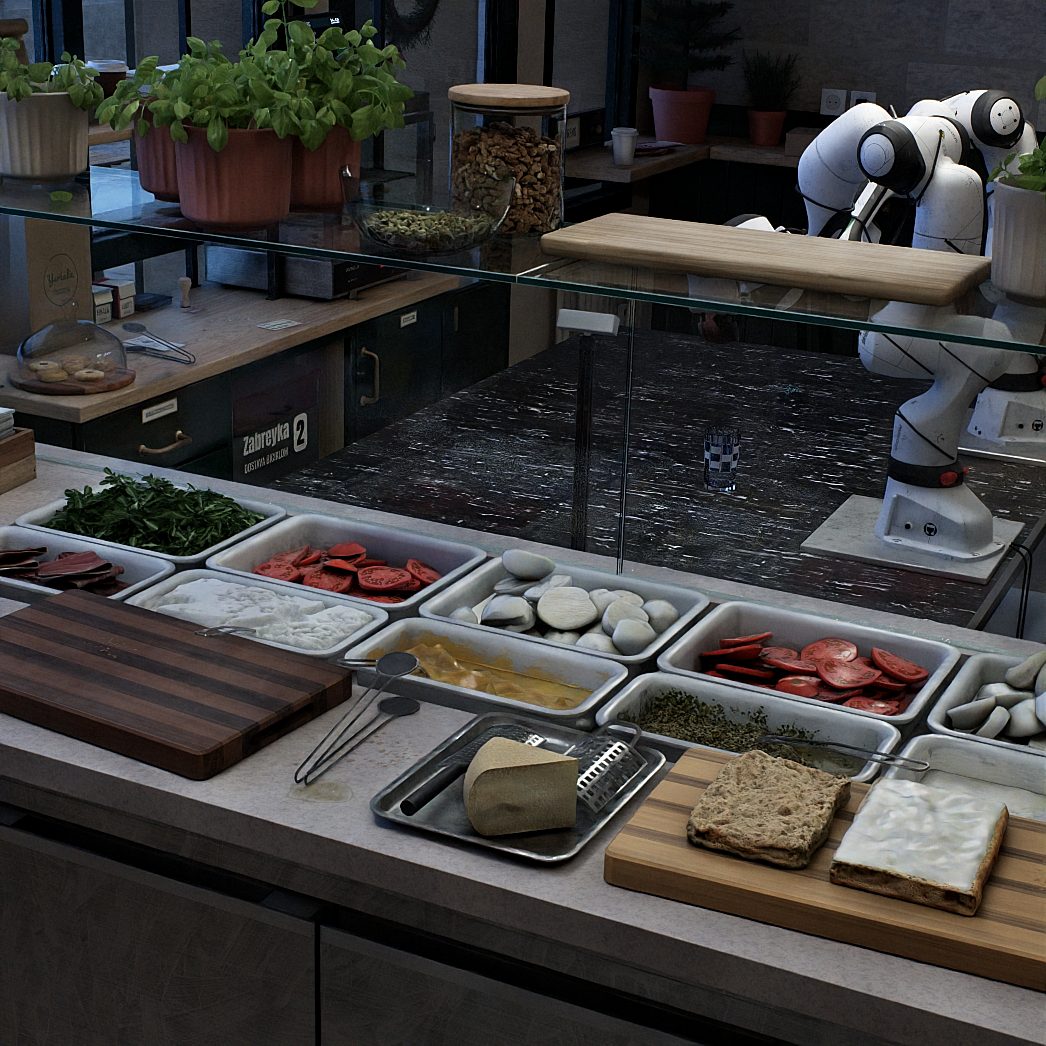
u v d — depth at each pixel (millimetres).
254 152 2271
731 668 2288
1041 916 1685
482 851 1836
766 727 2163
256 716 2031
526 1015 1831
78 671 2129
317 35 4048
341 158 2439
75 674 2121
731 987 1685
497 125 2386
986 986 1638
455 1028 1877
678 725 2166
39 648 2188
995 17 5802
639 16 6151
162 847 1998
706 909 1746
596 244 2202
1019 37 5786
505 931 1818
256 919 1959
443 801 1930
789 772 1886
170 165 2471
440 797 1938
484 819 1849
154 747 1976
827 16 6040
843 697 2203
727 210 6381
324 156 2422
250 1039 2015
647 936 1711
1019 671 2233
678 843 1792
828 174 3136
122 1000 2089
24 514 2688
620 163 5587
